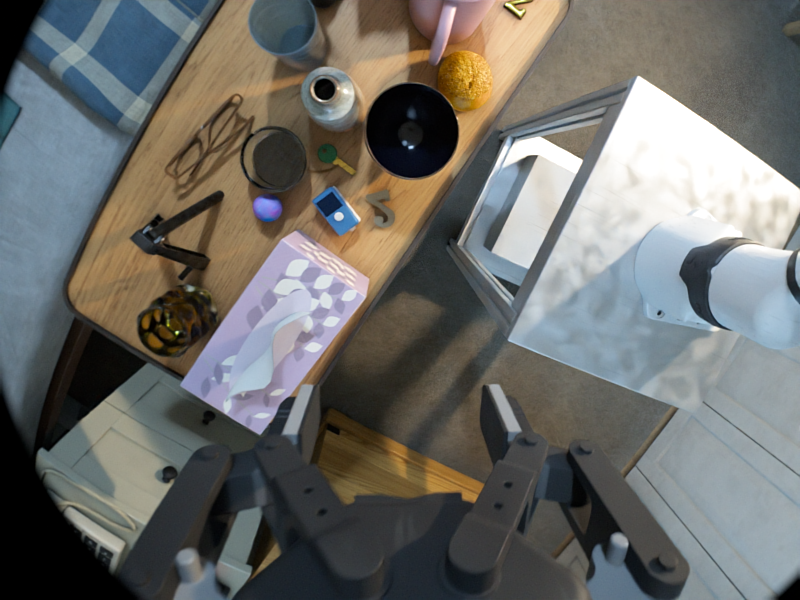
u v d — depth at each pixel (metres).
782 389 1.269
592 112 0.687
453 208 1.329
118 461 0.798
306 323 0.488
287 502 0.101
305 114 0.526
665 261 0.565
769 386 1.316
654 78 1.354
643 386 0.661
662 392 0.669
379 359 1.381
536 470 0.127
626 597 0.090
